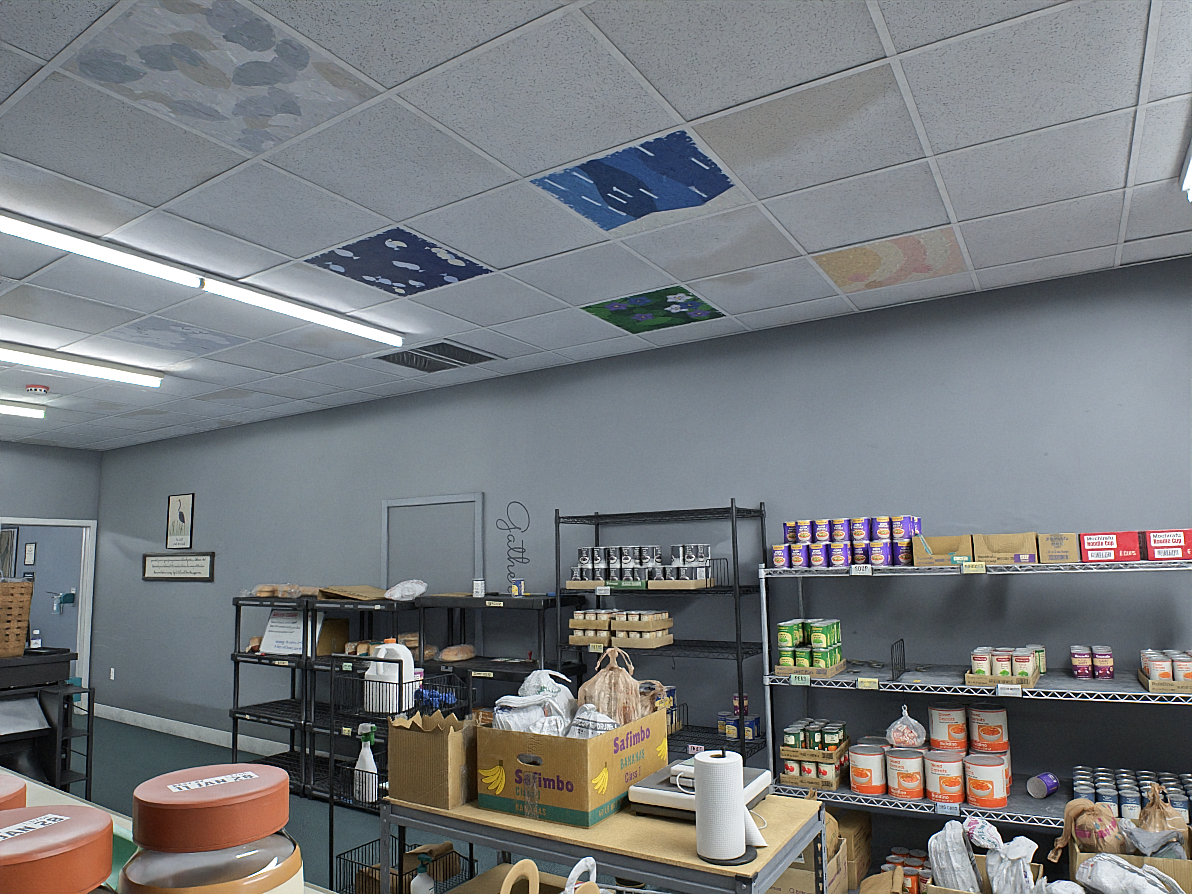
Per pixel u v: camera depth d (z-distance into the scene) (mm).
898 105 2166
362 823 4615
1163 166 2504
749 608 4215
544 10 1760
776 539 4179
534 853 2010
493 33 1835
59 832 259
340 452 6170
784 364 4269
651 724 2376
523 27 1811
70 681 4695
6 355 4222
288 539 6404
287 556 6386
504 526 5188
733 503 3832
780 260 3345
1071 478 3461
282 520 6476
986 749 3164
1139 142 2348
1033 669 3093
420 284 3534
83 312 3752
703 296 3795
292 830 4485
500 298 3754
